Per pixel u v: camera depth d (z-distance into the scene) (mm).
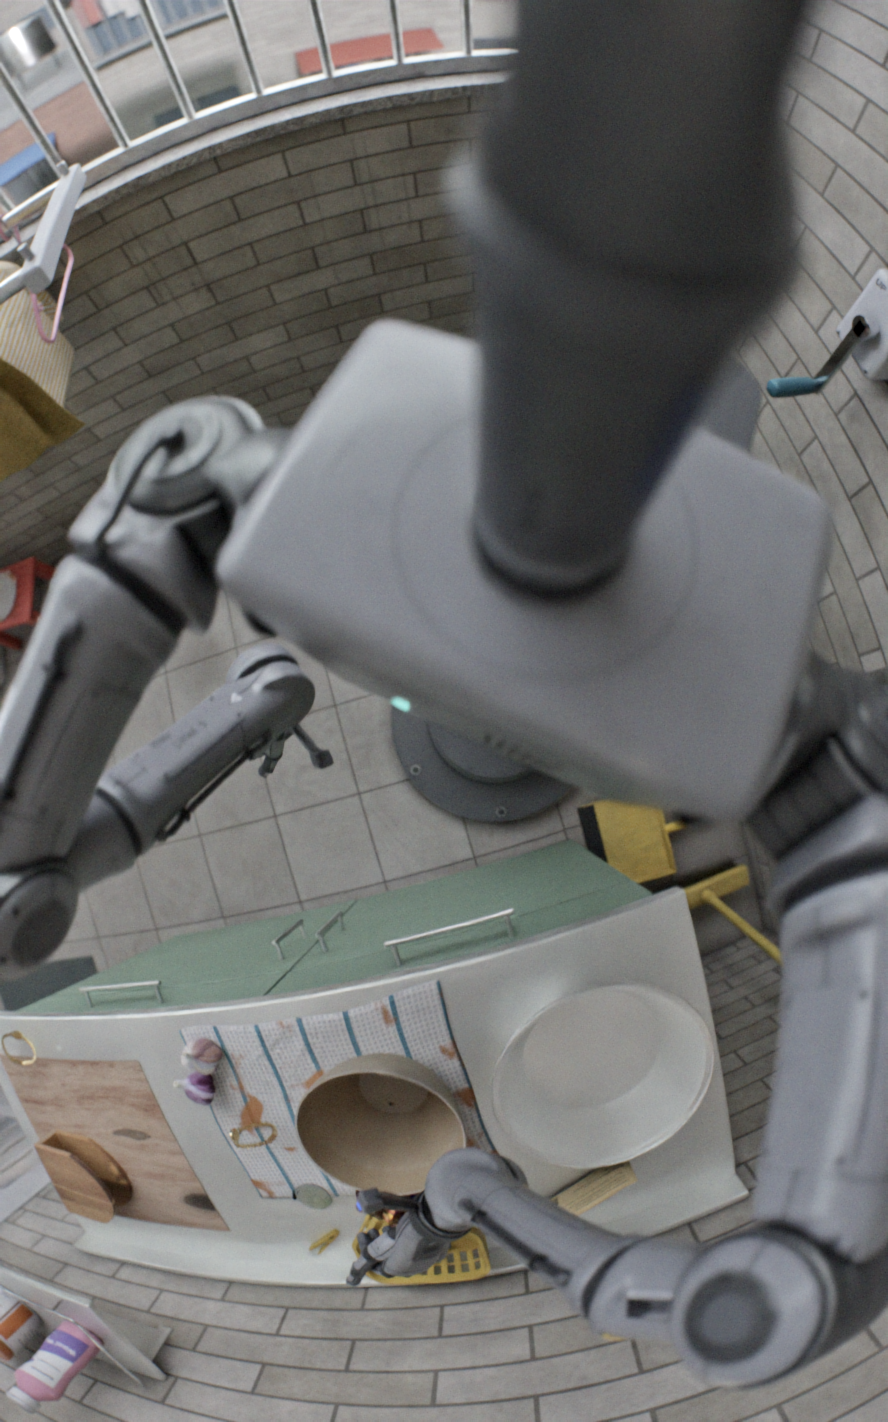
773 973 1080
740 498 214
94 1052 580
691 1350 91
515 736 246
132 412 1163
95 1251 463
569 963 579
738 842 1397
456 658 210
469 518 216
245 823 1478
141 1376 201
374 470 224
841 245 447
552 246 63
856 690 239
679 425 103
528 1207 275
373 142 666
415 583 215
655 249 56
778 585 208
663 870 1396
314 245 882
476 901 971
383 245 933
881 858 191
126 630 257
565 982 576
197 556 292
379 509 221
